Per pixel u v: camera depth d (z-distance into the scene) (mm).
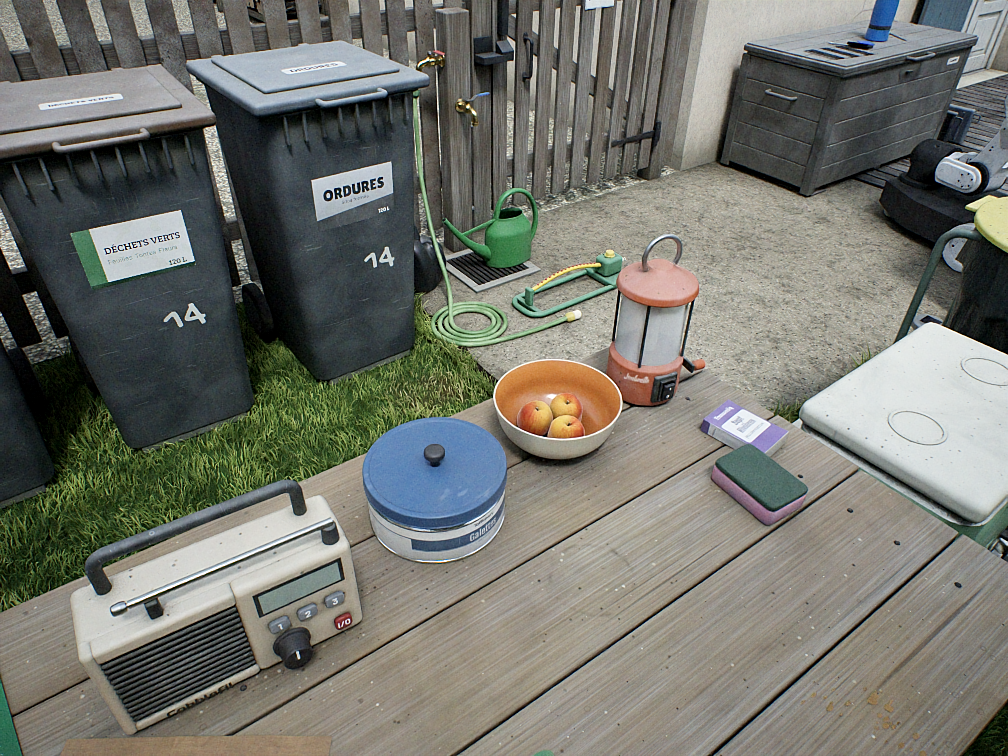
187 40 2170
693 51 3479
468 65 2606
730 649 697
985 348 1243
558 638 704
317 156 1820
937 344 1252
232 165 2055
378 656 686
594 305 2686
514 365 2370
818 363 2402
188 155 1618
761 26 3613
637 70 3262
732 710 648
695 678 672
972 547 803
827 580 764
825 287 2819
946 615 731
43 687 657
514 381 952
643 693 660
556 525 820
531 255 3006
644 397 981
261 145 1769
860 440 1058
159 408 1950
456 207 2901
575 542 801
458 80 2613
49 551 1737
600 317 2618
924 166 3177
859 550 797
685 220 3307
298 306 2083
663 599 742
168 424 1994
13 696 649
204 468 1973
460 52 2561
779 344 2491
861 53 3325
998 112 4715
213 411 2054
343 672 672
